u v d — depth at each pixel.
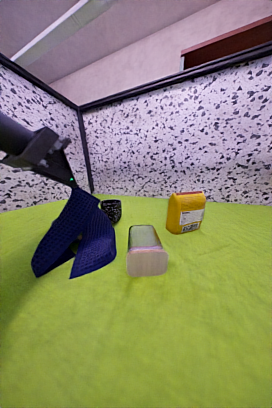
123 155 0.767
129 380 0.086
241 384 0.084
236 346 0.103
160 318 0.123
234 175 0.575
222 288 0.156
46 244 0.193
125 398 0.079
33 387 0.084
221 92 0.491
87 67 1.190
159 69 0.983
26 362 0.095
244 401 0.078
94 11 0.314
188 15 0.816
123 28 0.886
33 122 0.552
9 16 0.814
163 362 0.094
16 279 0.171
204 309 0.131
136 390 0.082
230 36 0.571
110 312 0.129
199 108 0.536
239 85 0.465
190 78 0.508
